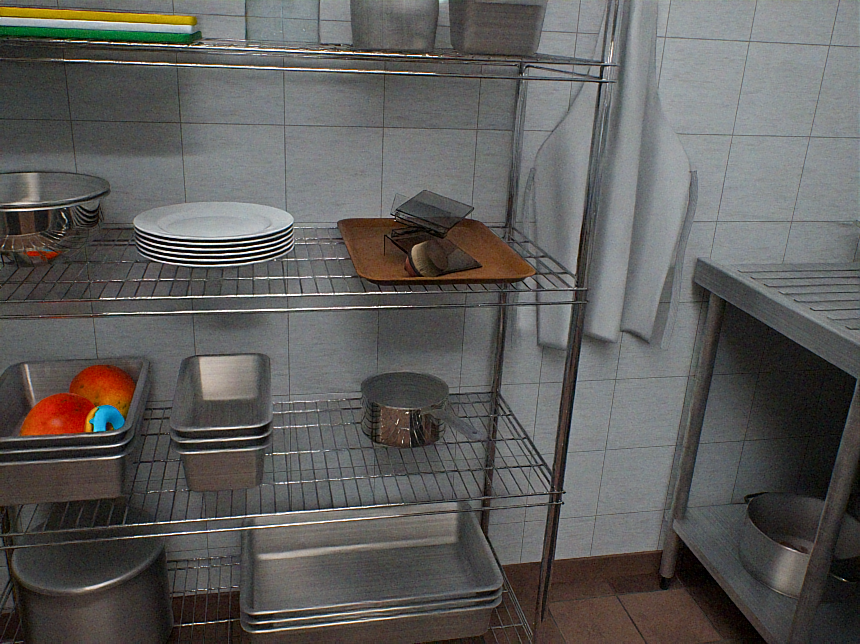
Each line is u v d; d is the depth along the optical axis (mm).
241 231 1353
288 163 1602
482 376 1872
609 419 1991
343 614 1529
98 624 1455
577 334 1352
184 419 1438
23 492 1325
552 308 1789
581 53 1643
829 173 1865
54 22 1081
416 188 1675
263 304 1698
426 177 1670
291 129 1579
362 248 1464
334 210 1656
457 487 1971
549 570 1528
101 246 1452
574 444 1997
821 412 2124
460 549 1854
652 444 2047
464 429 1438
